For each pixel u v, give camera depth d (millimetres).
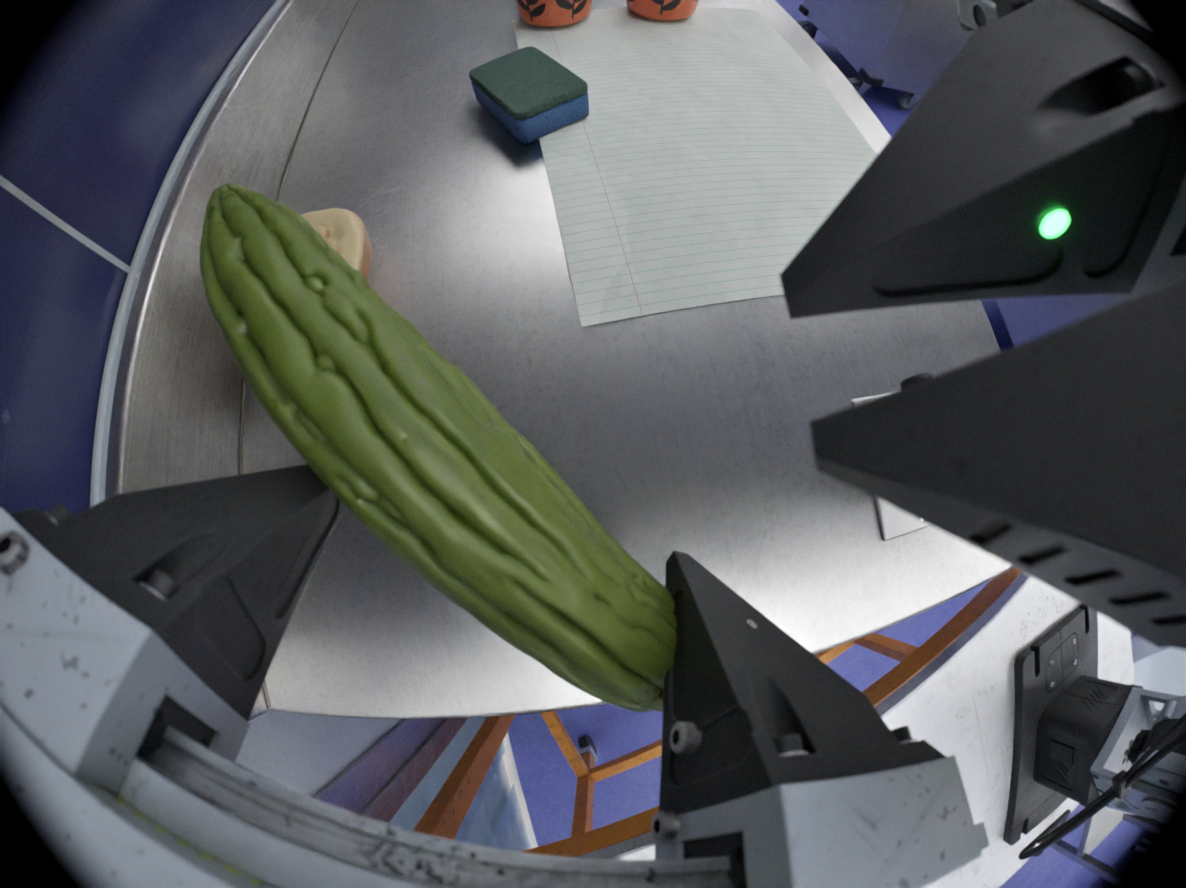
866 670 1005
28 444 92
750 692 60
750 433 237
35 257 88
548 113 266
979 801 188
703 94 300
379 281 262
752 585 220
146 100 137
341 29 354
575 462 235
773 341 249
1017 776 182
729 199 272
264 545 56
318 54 315
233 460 229
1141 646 476
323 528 80
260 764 193
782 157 283
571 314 253
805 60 321
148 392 160
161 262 165
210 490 59
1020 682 203
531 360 248
